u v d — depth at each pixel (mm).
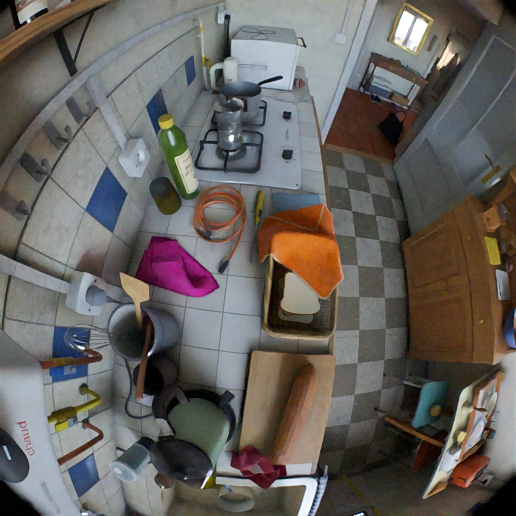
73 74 183
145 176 561
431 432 815
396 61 1836
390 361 1240
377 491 551
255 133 730
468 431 362
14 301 158
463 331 748
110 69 273
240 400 428
